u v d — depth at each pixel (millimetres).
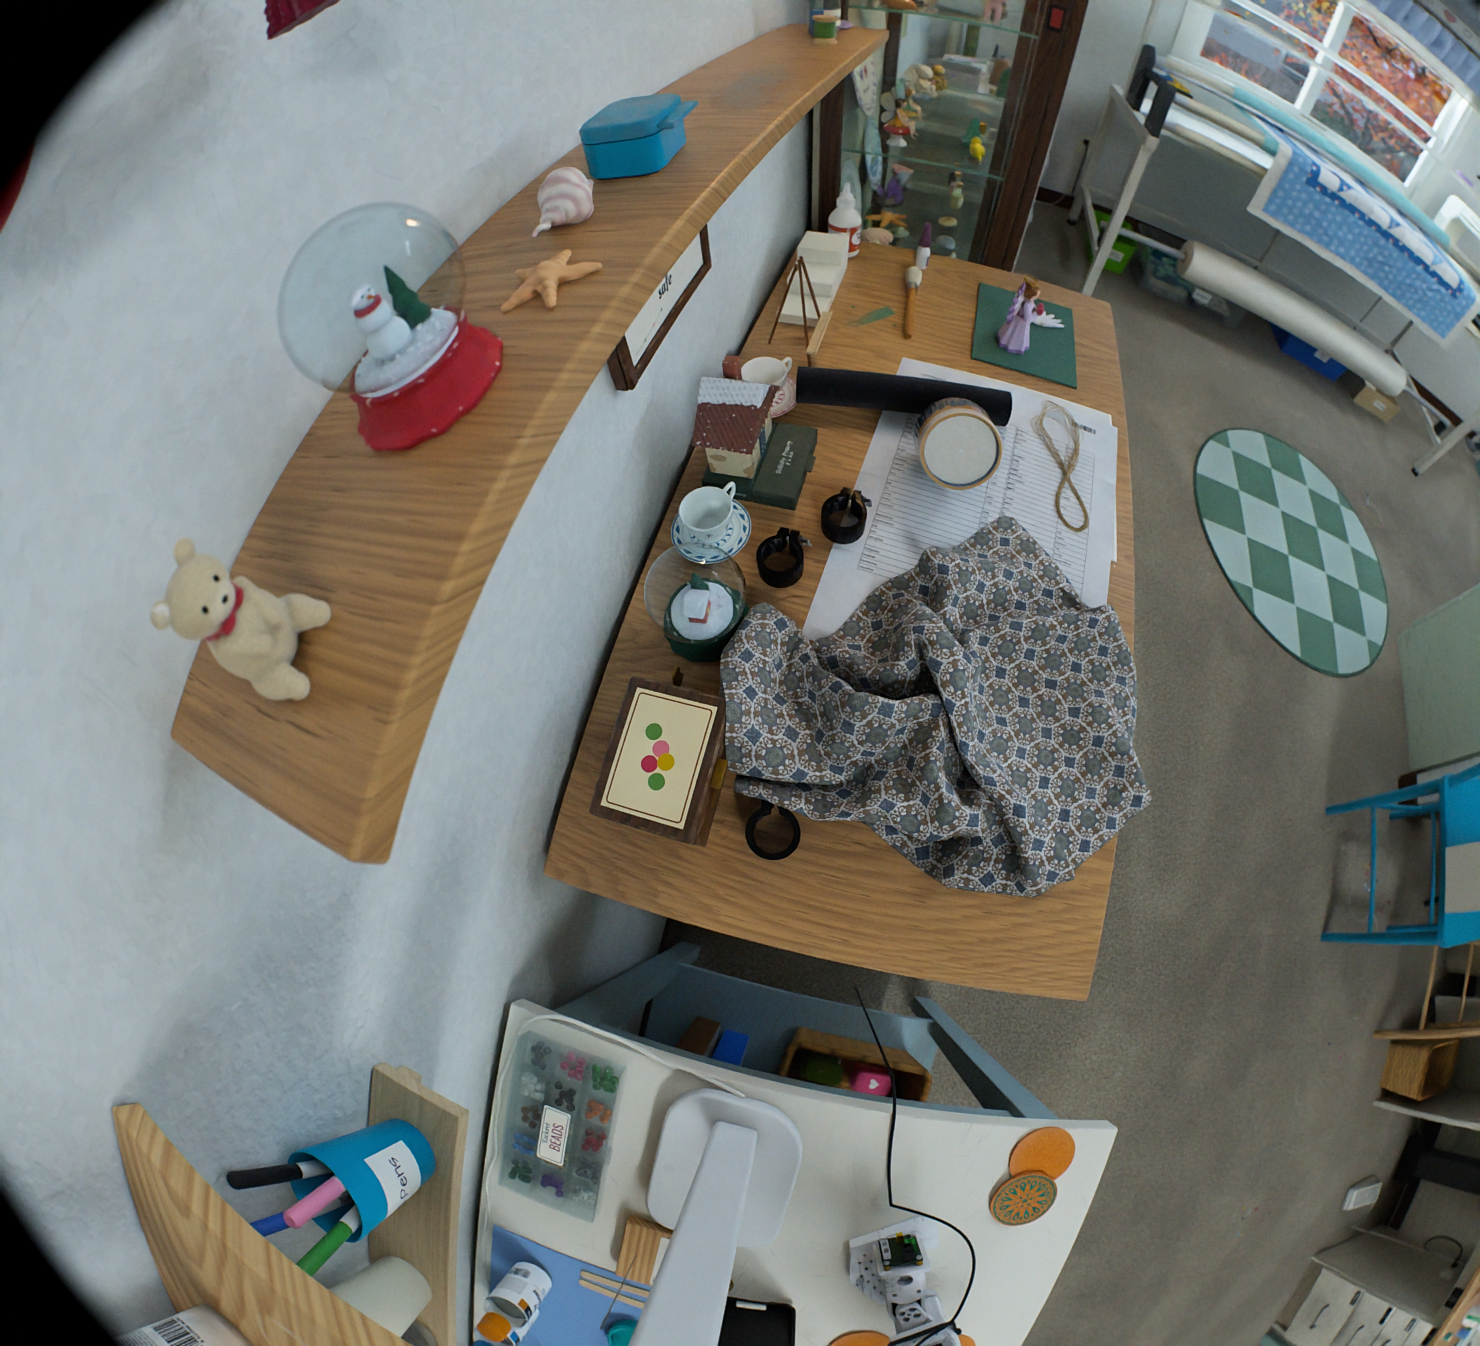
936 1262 367
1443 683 1163
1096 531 593
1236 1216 883
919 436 542
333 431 166
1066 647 540
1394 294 1037
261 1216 123
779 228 684
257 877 181
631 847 489
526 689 425
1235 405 1694
